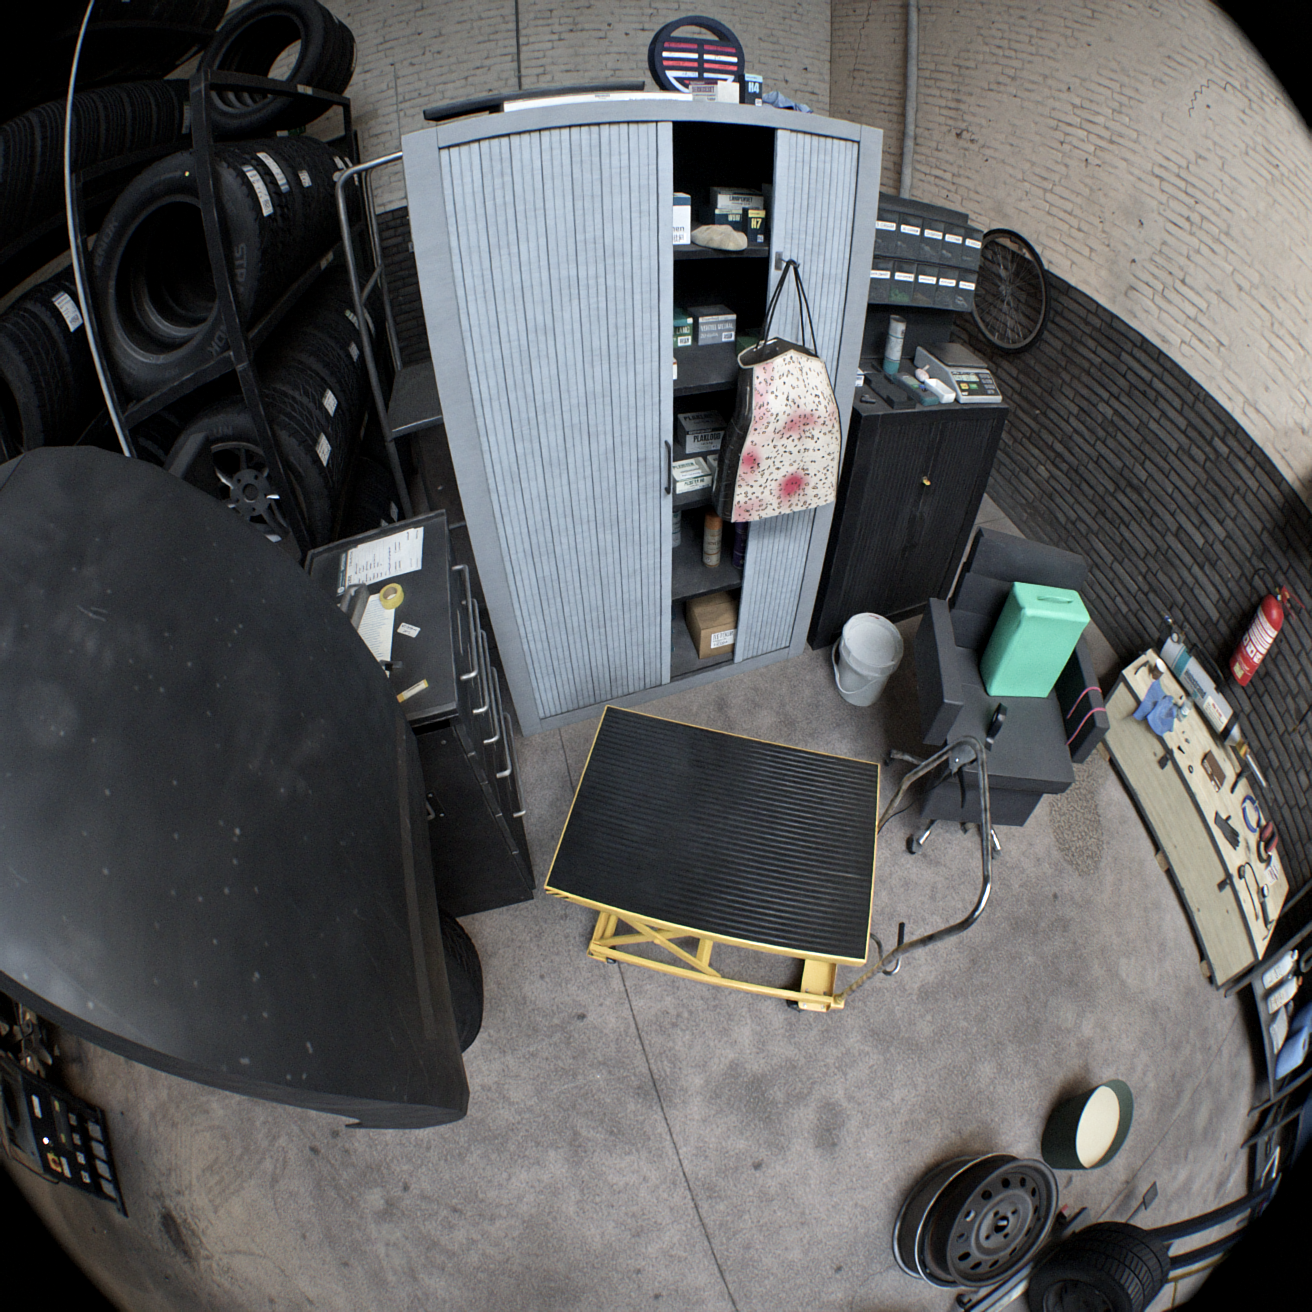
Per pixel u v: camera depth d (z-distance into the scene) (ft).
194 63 4.454
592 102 2.896
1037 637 4.553
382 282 5.864
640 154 3.290
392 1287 2.625
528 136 2.975
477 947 5.330
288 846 1.326
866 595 7.489
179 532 1.401
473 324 3.795
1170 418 5.357
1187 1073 2.921
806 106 3.615
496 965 5.217
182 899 0.892
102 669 0.946
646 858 3.887
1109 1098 2.998
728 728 7.068
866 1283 2.753
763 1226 3.409
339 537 5.369
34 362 1.826
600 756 4.421
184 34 2.284
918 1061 4.339
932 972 4.946
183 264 3.511
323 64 3.846
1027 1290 1.921
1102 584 7.712
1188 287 4.053
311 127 7.530
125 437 2.962
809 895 3.660
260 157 2.829
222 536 1.579
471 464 4.513
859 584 7.279
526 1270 3.071
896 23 6.958
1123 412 6.340
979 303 8.918
